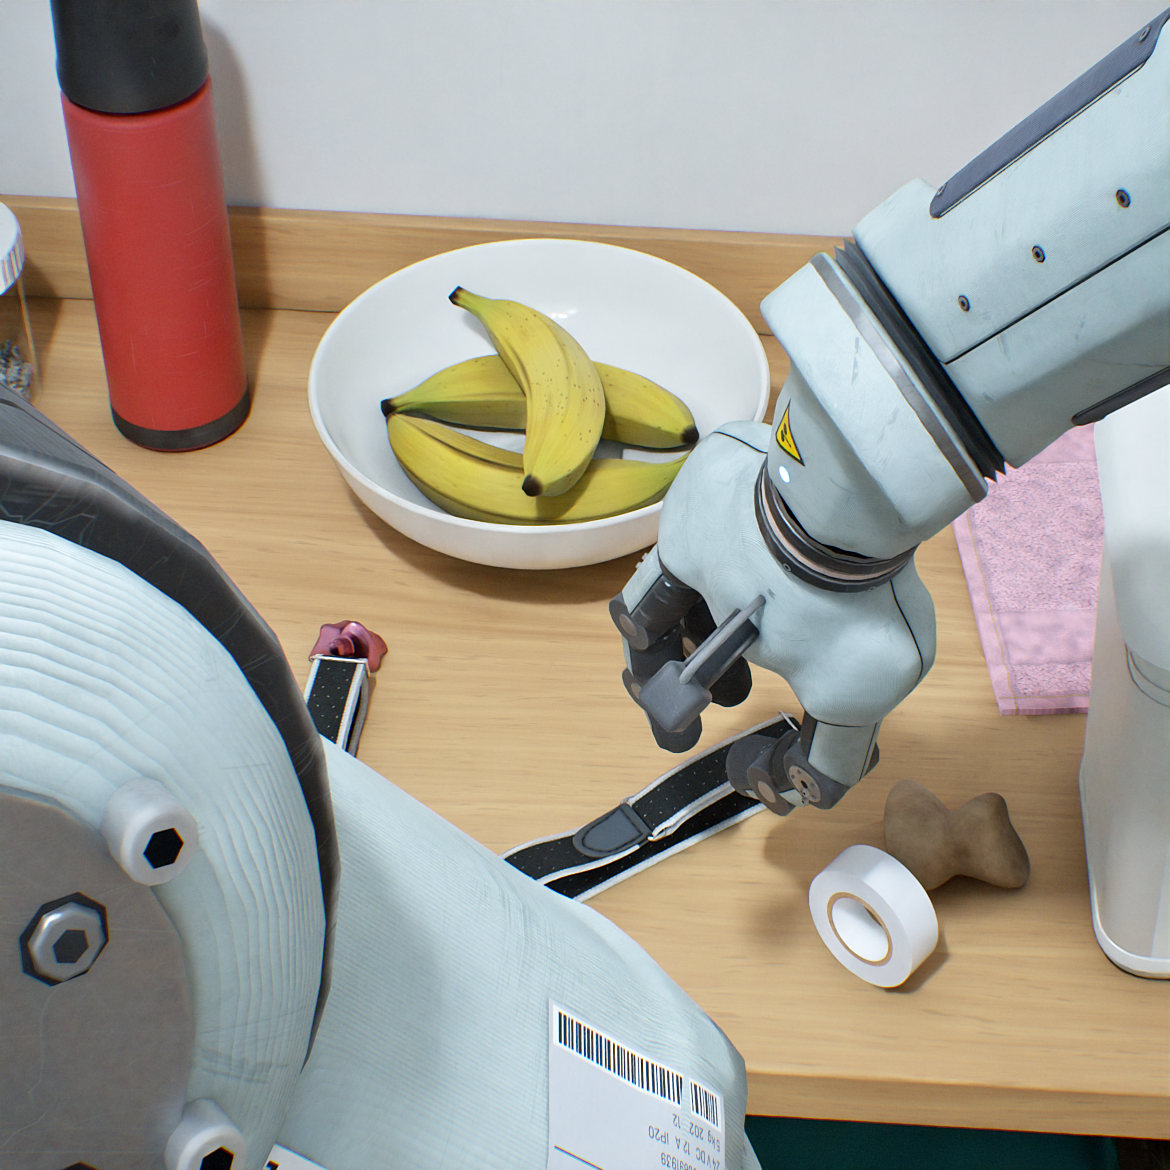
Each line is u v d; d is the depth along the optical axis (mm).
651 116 1287
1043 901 1049
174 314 1210
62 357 1327
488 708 1130
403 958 240
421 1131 236
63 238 1341
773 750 932
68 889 185
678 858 1063
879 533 735
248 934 202
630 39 1258
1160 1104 978
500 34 1260
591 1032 266
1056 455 1276
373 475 1192
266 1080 211
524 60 1269
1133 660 908
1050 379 601
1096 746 1031
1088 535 1228
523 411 1238
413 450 1189
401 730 1118
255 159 1317
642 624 902
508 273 1280
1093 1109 983
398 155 1311
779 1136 1280
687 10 1245
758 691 1143
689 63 1265
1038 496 1250
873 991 1010
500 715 1127
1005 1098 981
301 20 1261
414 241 1329
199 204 1182
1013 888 1054
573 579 1199
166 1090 199
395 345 1254
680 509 831
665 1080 276
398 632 1167
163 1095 199
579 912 300
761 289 1337
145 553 193
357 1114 229
